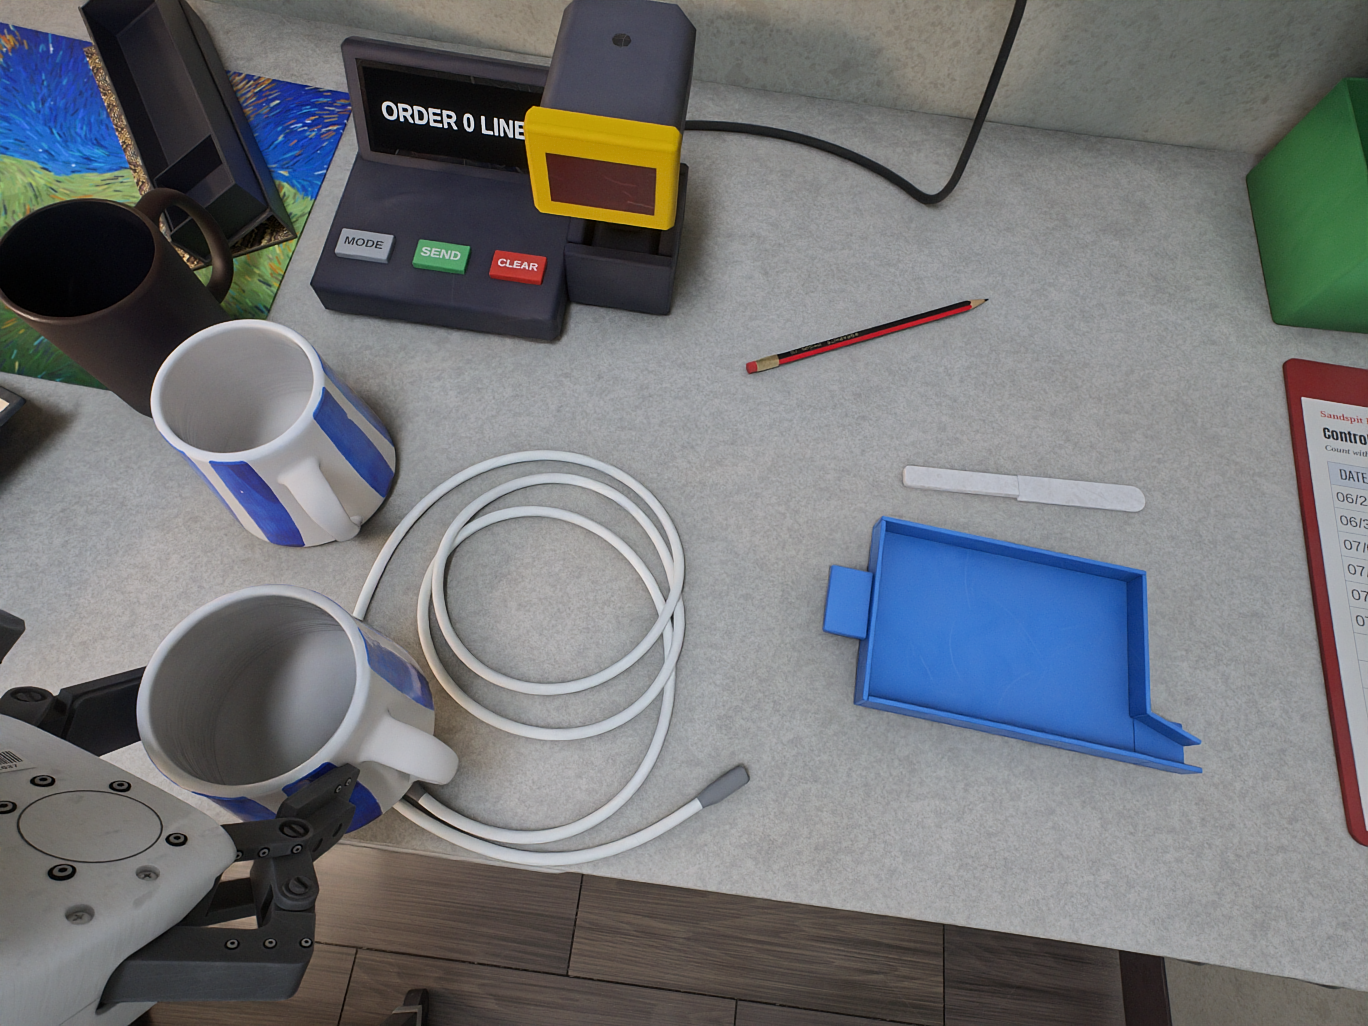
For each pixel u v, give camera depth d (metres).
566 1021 1.134
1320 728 0.426
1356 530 0.466
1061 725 0.408
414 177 0.491
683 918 1.190
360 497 0.416
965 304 0.508
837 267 0.522
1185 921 0.387
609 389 0.478
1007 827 0.399
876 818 0.397
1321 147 0.506
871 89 0.570
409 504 0.444
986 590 0.433
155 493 0.438
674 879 0.381
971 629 0.424
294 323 0.483
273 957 0.199
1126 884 0.392
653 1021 1.139
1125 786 0.409
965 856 0.392
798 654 0.425
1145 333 0.516
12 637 0.147
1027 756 0.412
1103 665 0.421
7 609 0.411
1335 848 0.404
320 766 0.267
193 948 0.192
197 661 0.300
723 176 0.545
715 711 0.412
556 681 0.413
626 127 0.326
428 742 0.294
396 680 0.314
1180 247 0.544
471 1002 1.136
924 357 0.499
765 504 0.456
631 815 0.391
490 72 0.453
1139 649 0.414
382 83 0.461
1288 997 0.918
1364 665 0.436
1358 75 0.525
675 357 0.489
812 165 0.553
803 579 0.441
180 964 0.188
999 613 0.428
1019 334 0.510
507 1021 1.130
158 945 0.189
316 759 0.266
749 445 0.470
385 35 0.575
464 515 0.432
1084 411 0.491
